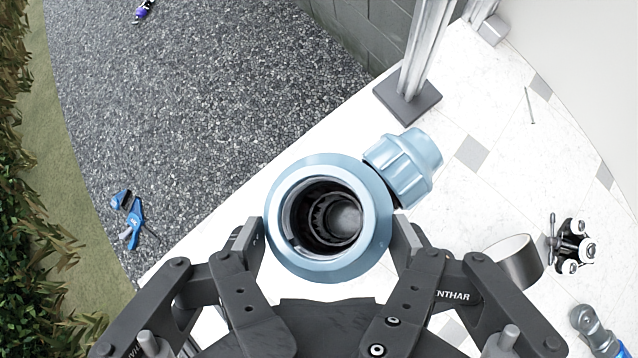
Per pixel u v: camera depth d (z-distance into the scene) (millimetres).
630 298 258
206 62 1398
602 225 279
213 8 1440
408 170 199
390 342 63
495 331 81
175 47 1444
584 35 208
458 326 295
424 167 199
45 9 1812
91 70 1543
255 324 70
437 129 322
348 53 1298
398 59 932
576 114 290
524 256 232
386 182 202
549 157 299
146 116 1417
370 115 334
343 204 328
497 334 77
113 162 1420
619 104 216
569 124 299
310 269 130
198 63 1405
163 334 83
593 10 178
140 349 70
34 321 1209
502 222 301
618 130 236
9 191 1443
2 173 1505
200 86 1386
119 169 1408
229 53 1385
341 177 133
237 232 142
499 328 79
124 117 1442
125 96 1459
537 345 62
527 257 232
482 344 87
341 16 1046
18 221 1378
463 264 106
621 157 251
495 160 309
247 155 1308
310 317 83
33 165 1543
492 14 301
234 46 1386
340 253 149
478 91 320
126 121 1436
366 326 79
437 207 313
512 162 306
